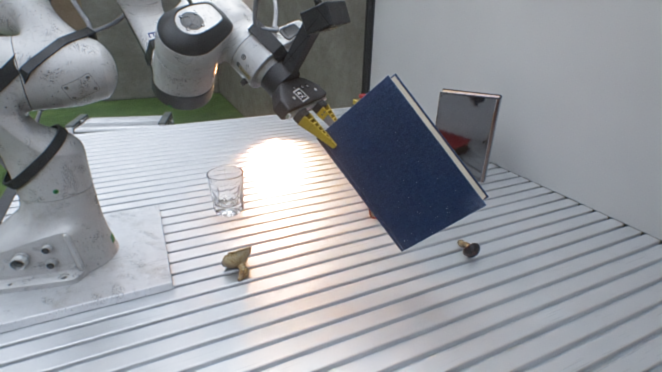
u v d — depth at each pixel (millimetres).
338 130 640
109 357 568
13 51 576
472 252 784
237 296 688
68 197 668
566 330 632
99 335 605
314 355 578
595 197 993
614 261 824
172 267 757
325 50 2502
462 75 1328
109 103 5243
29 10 599
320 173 1173
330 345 606
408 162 605
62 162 645
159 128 1538
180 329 618
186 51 578
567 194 1059
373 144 621
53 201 655
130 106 5128
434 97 1472
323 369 562
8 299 647
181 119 4645
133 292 670
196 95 669
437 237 870
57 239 669
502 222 935
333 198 1029
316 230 896
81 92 626
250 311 661
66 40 607
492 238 871
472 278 745
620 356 603
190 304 668
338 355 579
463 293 706
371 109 605
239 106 4922
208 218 925
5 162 629
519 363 573
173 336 616
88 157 1251
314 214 952
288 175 1160
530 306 680
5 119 585
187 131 1512
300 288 710
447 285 738
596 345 606
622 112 906
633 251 841
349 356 578
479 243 856
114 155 1271
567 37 991
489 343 605
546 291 716
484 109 1061
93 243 715
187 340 599
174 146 1364
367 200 659
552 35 1025
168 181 1103
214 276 739
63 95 616
